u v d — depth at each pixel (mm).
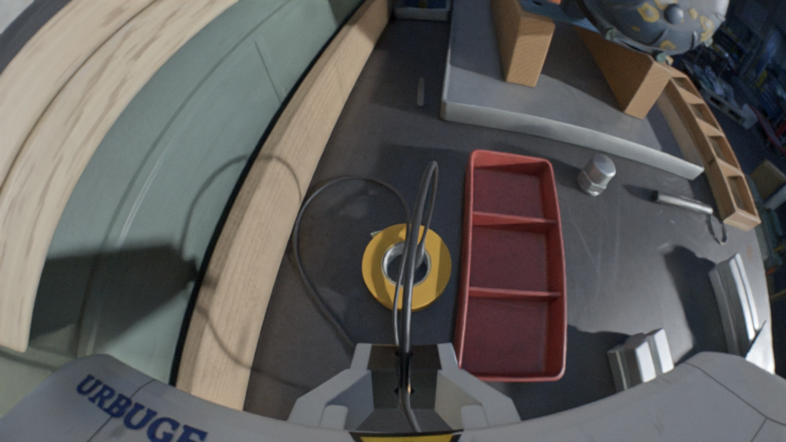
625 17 144
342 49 278
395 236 212
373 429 164
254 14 160
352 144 290
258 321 197
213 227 172
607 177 218
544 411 159
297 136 226
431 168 121
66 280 59
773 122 1772
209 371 134
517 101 312
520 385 173
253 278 188
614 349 166
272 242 212
